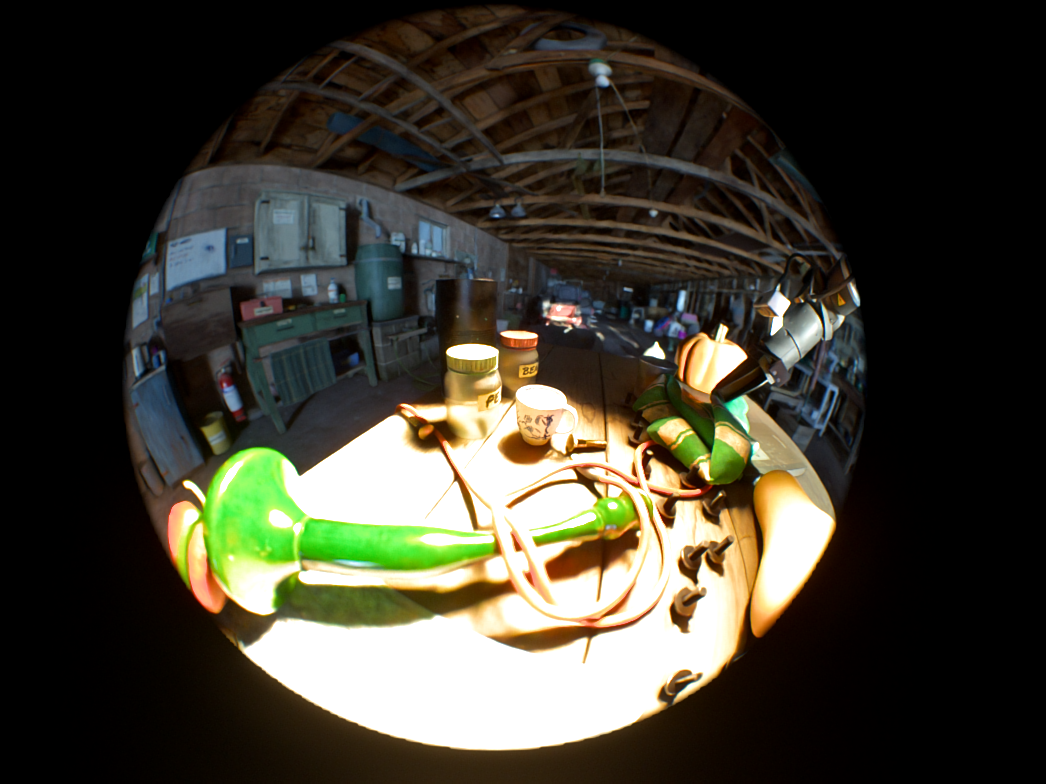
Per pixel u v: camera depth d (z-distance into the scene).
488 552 0.112
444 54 0.613
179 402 0.611
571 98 1.322
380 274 1.921
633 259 6.080
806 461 0.153
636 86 0.909
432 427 0.278
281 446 1.164
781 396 1.264
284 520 0.079
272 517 0.074
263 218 0.931
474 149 2.129
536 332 2.027
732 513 0.144
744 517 0.132
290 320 1.242
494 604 0.111
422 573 0.093
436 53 0.551
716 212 2.850
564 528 0.133
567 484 0.217
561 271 13.508
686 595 0.083
